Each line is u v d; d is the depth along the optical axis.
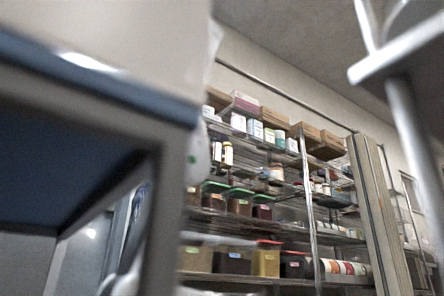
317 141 2.813
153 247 0.311
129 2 0.395
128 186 0.528
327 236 2.289
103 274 1.792
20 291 1.564
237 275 1.678
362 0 0.620
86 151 0.484
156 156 0.381
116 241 1.829
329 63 3.946
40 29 0.306
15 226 1.079
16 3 0.301
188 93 0.400
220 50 3.181
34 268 1.634
